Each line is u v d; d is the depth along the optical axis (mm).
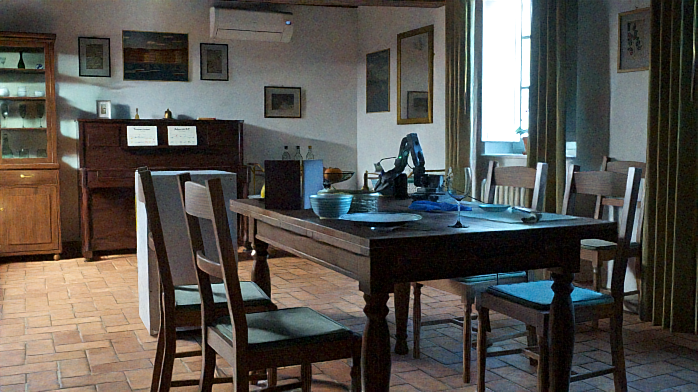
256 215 2763
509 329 3803
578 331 3752
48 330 3773
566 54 4586
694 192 3478
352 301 4480
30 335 3672
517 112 5449
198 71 6768
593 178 2810
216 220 1918
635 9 4059
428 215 2447
